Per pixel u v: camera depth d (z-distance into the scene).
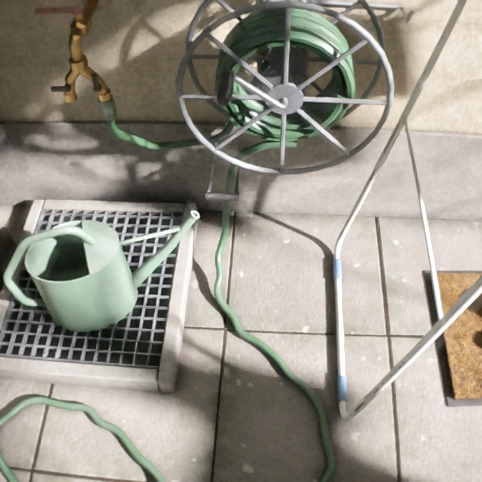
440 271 1.449
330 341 1.338
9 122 1.364
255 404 1.244
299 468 1.153
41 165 1.474
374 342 1.333
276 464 1.160
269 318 1.379
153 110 1.321
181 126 1.342
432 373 1.279
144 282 1.440
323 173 1.443
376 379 1.275
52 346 1.269
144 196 1.555
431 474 1.134
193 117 1.333
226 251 1.505
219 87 0.909
